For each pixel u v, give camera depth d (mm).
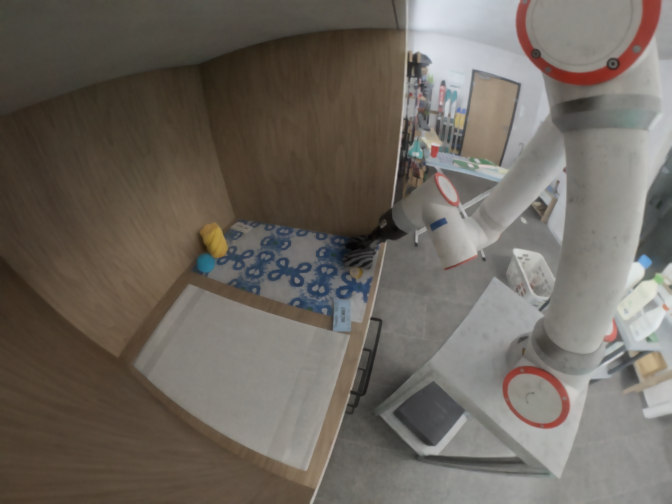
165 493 70
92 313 311
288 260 649
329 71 403
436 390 862
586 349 123
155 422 194
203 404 331
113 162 319
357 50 352
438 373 368
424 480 668
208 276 603
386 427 930
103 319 341
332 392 368
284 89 458
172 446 158
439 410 784
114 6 61
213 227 619
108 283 358
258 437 295
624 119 53
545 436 202
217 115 549
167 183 495
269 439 295
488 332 410
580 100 78
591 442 454
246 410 334
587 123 83
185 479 105
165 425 210
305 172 613
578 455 443
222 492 116
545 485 414
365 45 340
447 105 3203
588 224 113
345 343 448
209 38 256
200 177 613
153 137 405
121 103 282
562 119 107
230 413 326
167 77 365
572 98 84
